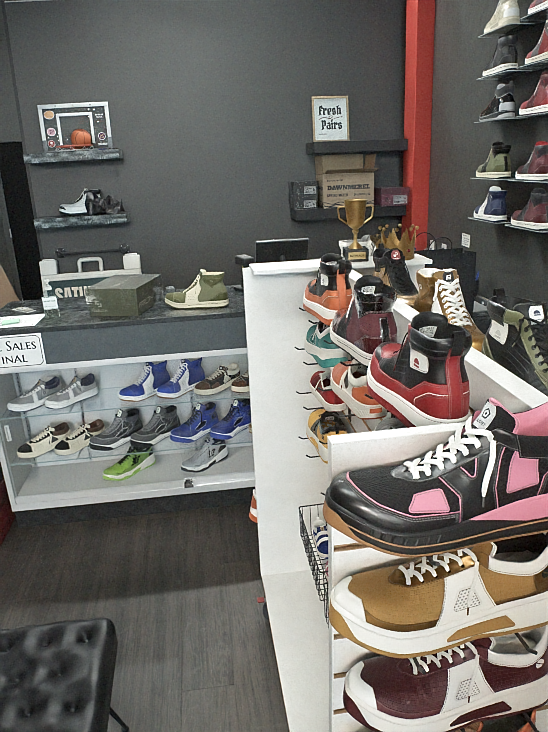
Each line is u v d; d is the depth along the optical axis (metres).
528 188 2.751
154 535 2.779
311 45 3.831
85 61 3.672
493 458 0.612
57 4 3.539
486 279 3.251
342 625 0.682
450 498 0.610
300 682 1.780
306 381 2.010
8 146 6.092
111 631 1.644
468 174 3.342
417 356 0.874
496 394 0.858
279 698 1.890
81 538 2.775
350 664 0.819
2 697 1.413
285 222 4.207
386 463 0.712
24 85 3.667
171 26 3.675
